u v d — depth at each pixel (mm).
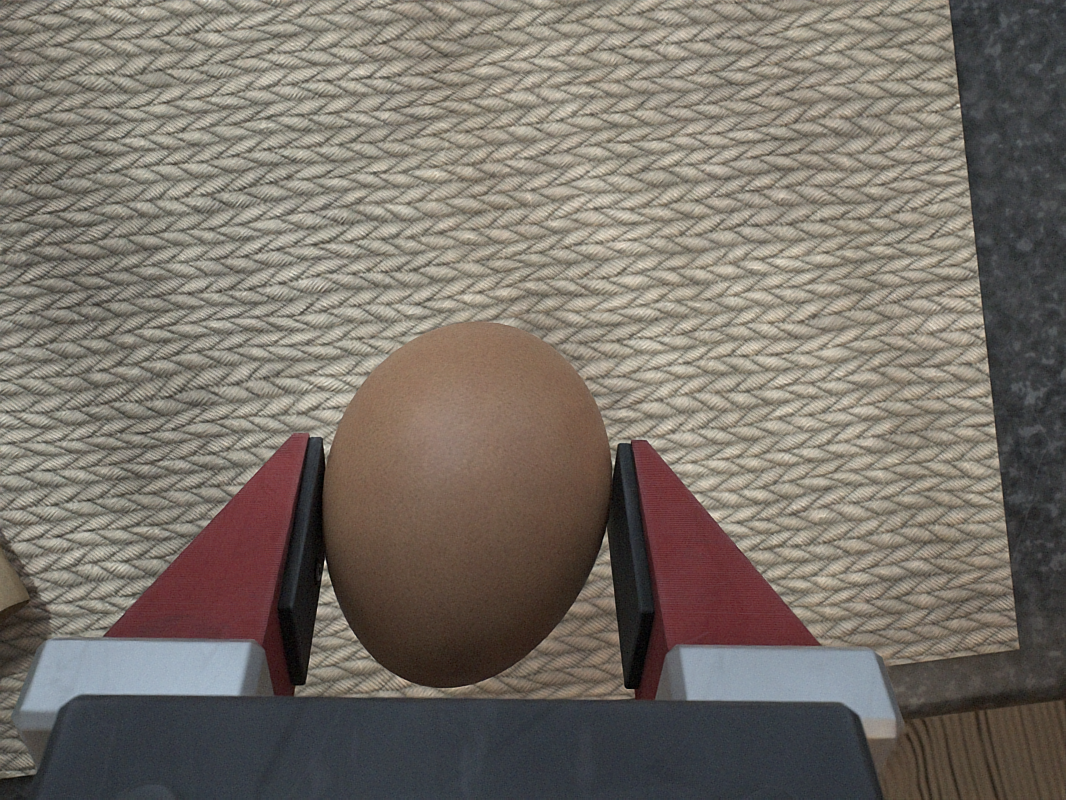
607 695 254
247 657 117
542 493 140
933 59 253
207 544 136
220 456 251
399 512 137
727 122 252
